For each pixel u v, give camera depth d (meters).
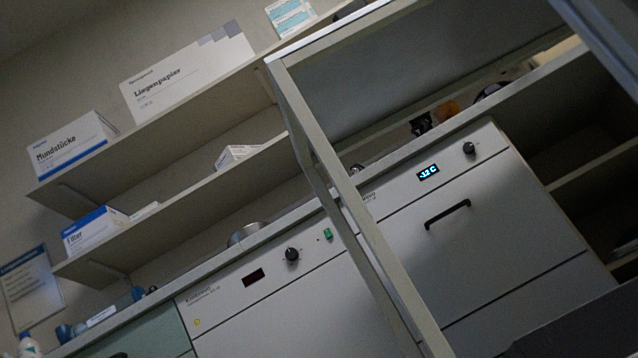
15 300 2.724
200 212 2.485
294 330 1.806
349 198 1.177
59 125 2.973
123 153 2.550
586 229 2.258
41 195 2.540
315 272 1.846
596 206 2.214
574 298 1.660
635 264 1.804
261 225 1.998
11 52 3.149
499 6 1.541
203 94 2.471
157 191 2.739
